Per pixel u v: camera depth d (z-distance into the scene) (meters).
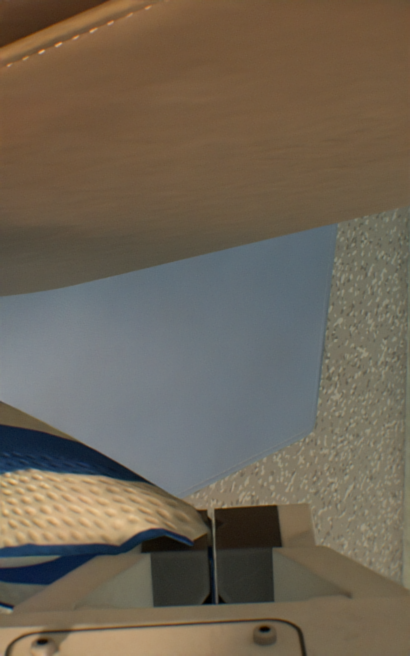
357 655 0.170
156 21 0.178
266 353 0.724
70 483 0.224
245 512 0.228
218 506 0.738
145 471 0.676
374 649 0.171
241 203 0.354
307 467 0.792
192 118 0.238
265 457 0.758
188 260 0.656
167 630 0.177
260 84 0.219
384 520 0.877
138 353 0.648
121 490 0.226
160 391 0.668
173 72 0.204
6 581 0.252
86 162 0.265
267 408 0.738
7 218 0.321
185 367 0.677
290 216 0.405
